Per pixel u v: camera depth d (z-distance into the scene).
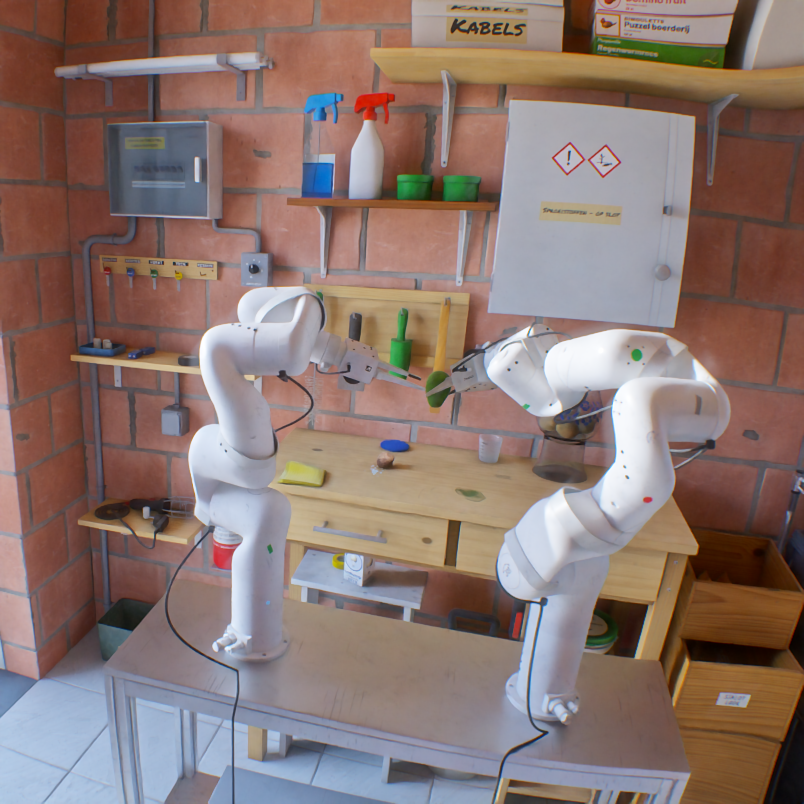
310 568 1.870
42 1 1.673
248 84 1.696
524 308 1.467
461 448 1.788
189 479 2.087
